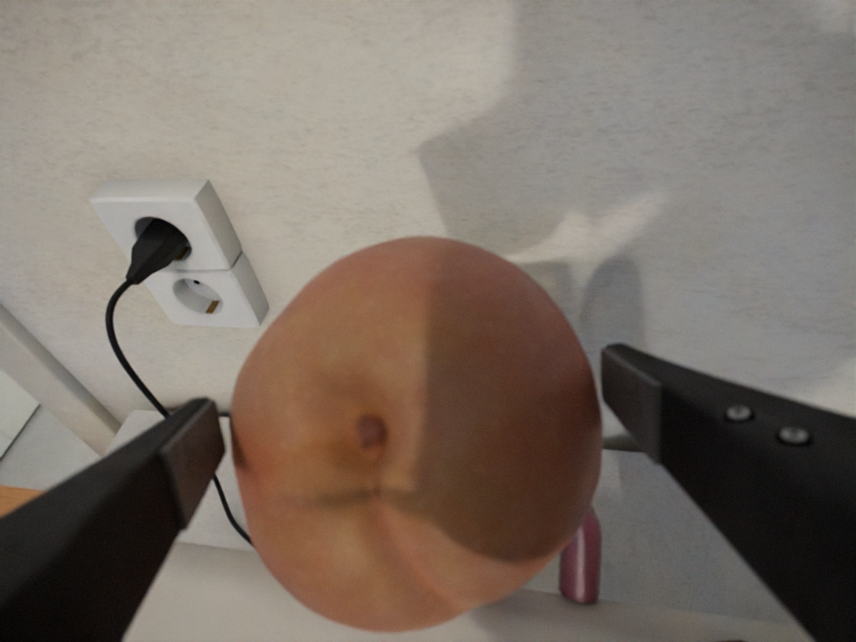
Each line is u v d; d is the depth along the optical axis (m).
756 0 0.232
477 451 0.079
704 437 0.073
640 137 0.285
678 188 0.303
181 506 0.085
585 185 0.312
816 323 0.360
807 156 0.278
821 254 0.320
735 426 0.067
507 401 0.081
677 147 0.286
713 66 0.254
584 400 0.092
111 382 0.582
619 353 0.101
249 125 0.318
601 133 0.287
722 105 0.266
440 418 0.080
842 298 0.341
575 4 0.244
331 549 0.084
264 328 0.465
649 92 0.267
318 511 0.086
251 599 0.164
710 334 0.383
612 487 0.459
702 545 0.419
